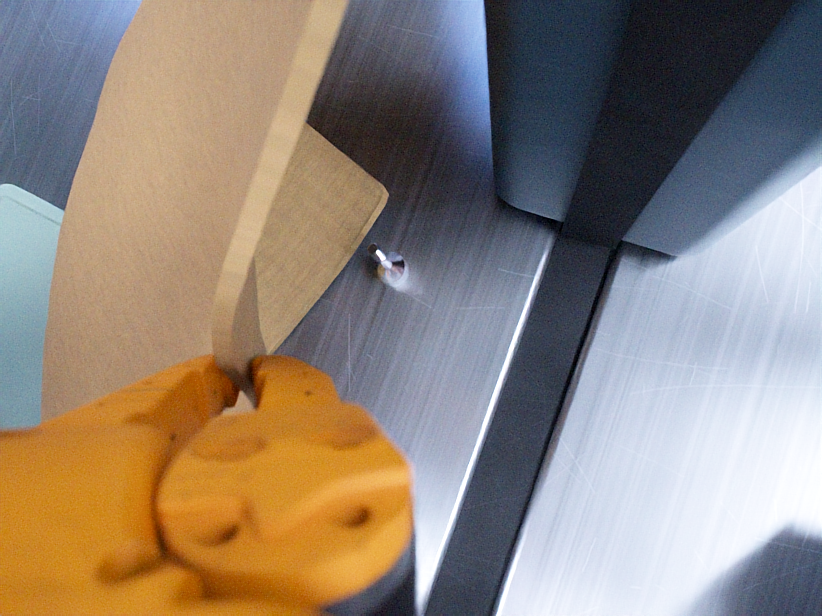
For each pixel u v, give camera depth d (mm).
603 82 121
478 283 230
